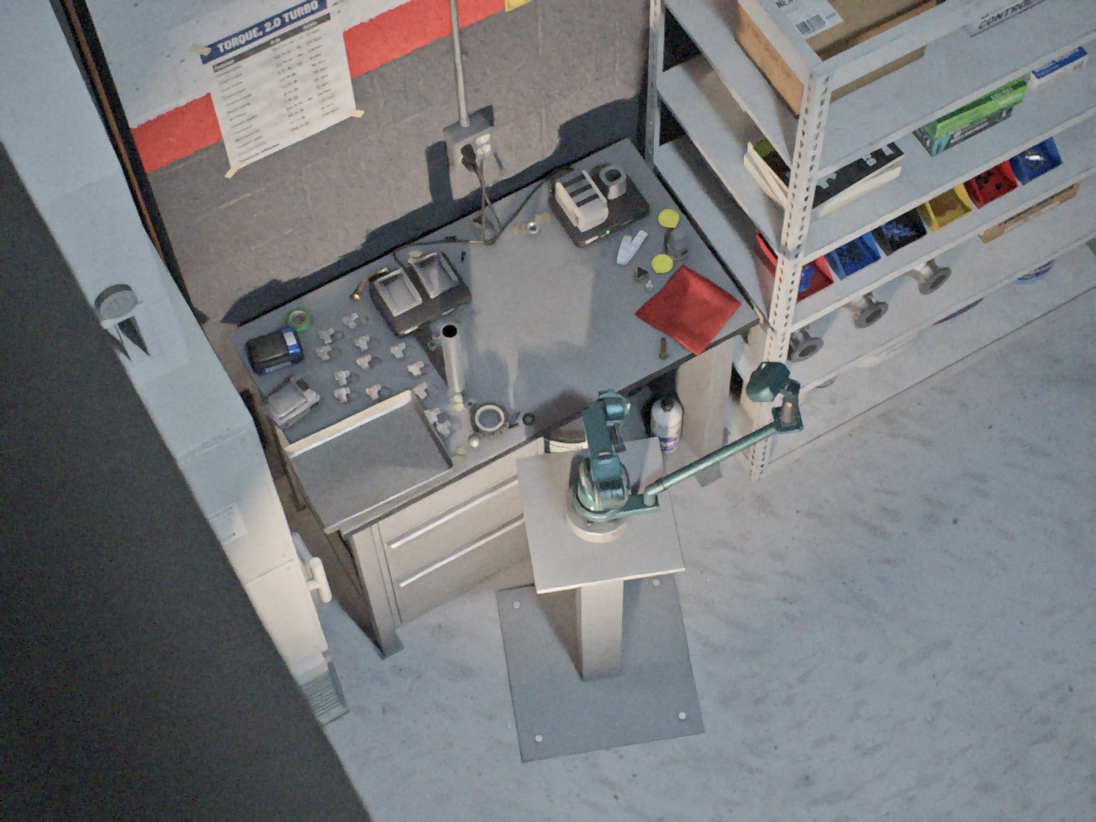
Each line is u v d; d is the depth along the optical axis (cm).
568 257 480.1
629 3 459.5
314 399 459.5
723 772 513.2
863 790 510.4
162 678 93.6
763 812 508.2
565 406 461.4
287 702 97.9
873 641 529.1
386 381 465.2
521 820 508.2
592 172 491.4
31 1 301.0
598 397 421.0
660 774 513.2
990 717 518.8
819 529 544.3
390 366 467.0
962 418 559.3
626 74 482.6
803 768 513.3
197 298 463.2
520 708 520.7
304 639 468.2
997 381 564.6
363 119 441.5
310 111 428.9
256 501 401.1
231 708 95.2
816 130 405.7
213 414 375.9
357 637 532.0
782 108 428.9
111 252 341.1
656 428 528.6
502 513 495.0
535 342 469.4
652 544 440.7
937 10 396.6
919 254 487.3
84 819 86.1
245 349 469.8
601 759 515.3
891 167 453.5
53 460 99.2
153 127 406.3
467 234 483.6
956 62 433.8
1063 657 526.1
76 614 92.9
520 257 480.3
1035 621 530.9
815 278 484.4
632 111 497.5
